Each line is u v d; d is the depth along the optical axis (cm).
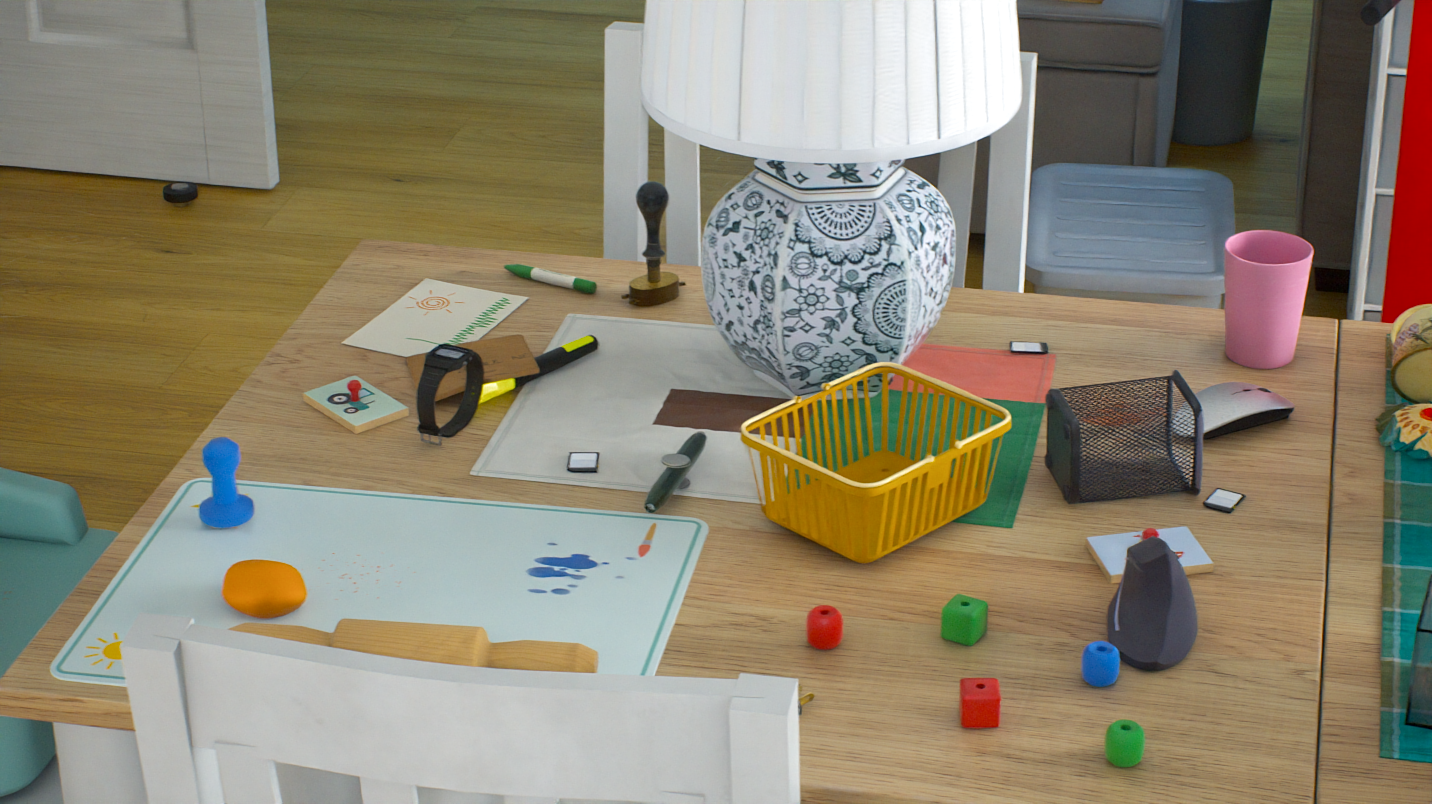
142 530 214.4
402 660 165.6
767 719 160.8
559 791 165.9
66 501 252.9
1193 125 485.2
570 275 256.4
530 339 244.3
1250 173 475.9
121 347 417.8
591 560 209.4
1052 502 217.4
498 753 165.2
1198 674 195.1
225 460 211.5
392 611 203.1
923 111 212.8
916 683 194.4
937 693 193.3
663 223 458.2
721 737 163.2
